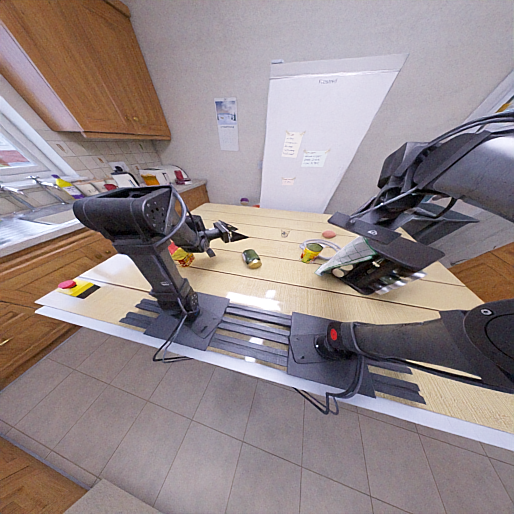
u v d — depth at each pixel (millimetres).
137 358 985
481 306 97
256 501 599
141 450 693
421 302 515
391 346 169
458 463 680
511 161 109
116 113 1078
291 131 865
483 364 98
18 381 882
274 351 356
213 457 681
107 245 1077
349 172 1416
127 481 630
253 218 1061
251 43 958
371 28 821
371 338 200
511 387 87
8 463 567
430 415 301
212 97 1219
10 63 753
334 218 290
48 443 704
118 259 672
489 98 899
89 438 718
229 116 1289
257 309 445
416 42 822
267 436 733
